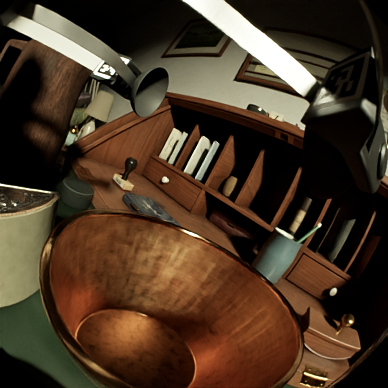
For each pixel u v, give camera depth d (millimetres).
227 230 475
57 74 130
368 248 264
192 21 1049
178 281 117
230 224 468
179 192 534
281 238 283
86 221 74
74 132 897
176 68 1001
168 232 116
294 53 580
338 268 265
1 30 851
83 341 63
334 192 51
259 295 93
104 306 99
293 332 53
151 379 57
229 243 410
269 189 557
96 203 274
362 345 77
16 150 122
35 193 81
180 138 590
